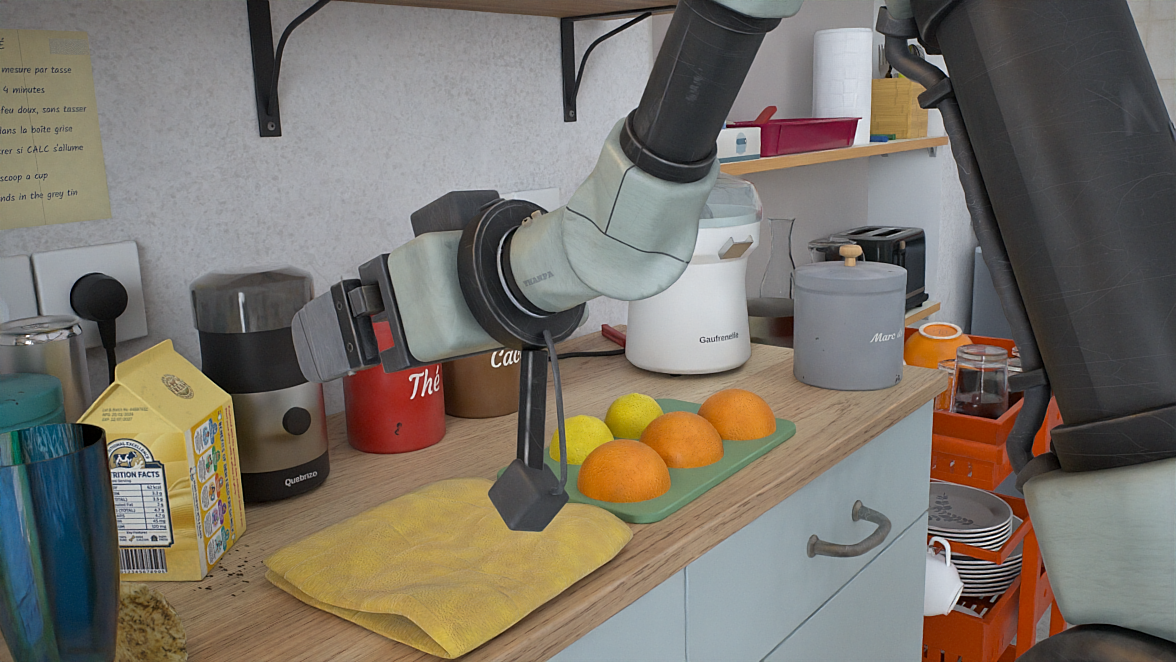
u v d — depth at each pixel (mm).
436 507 707
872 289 990
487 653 548
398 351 444
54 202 772
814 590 889
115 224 812
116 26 795
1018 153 217
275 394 752
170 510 635
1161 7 2679
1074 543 204
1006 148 220
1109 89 208
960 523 1607
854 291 991
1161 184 205
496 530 675
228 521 689
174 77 838
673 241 381
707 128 350
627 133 363
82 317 798
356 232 1004
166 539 640
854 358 1006
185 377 677
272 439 756
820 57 1993
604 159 372
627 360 1171
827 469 857
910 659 1119
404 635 560
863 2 2285
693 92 338
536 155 1203
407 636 558
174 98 840
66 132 774
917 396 1012
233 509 698
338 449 893
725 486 775
